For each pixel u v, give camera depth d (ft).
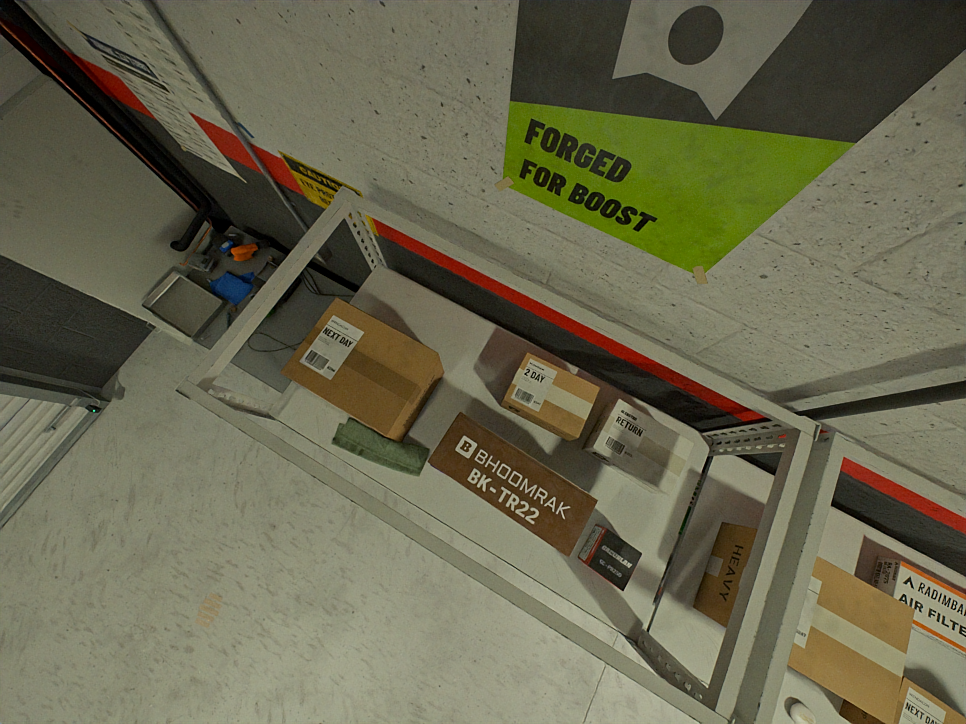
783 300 2.073
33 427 7.452
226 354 2.791
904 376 2.100
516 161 2.185
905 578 3.213
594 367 4.200
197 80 3.086
